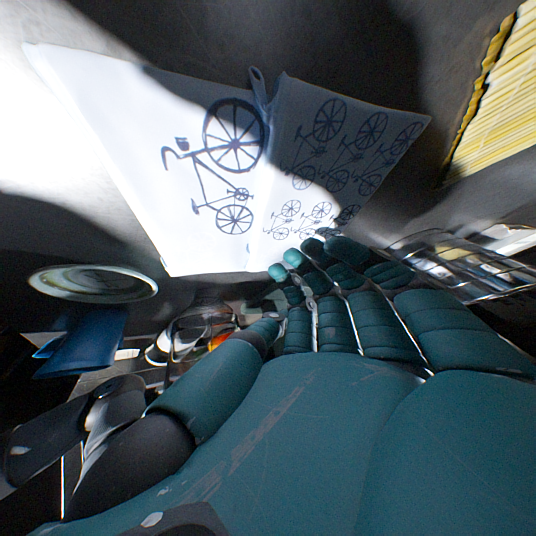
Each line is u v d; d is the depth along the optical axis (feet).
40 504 5.749
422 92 0.285
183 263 0.526
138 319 0.966
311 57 0.226
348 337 0.209
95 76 0.190
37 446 0.573
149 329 1.184
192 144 0.266
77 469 1.112
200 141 0.266
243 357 0.180
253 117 0.252
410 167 0.416
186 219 0.386
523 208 0.721
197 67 0.214
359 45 0.225
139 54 0.197
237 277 0.751
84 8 0.168
